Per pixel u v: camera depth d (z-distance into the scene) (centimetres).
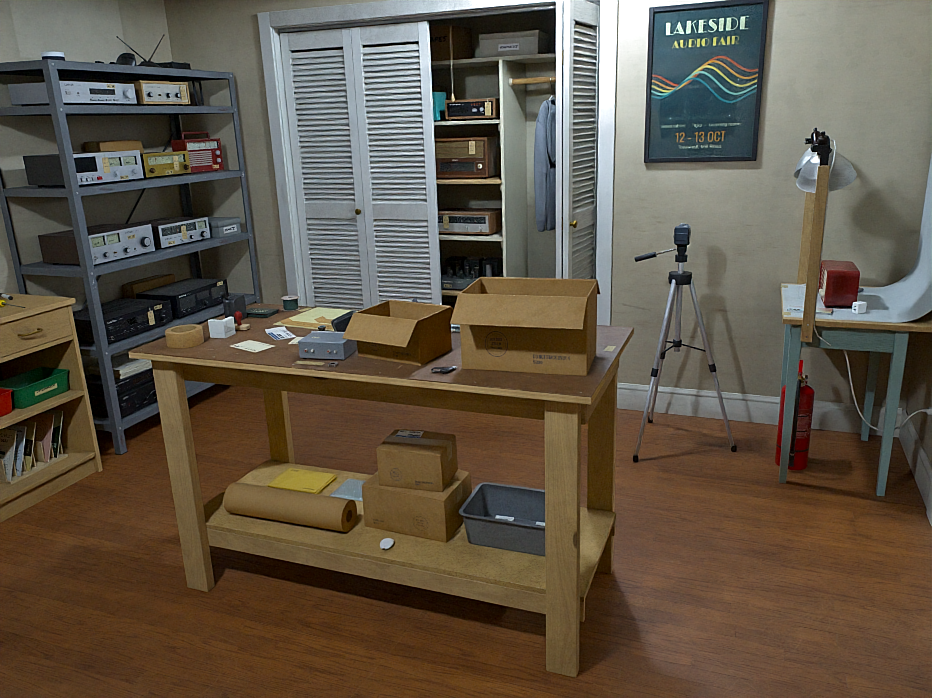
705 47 338.1
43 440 335.3
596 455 246.0
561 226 348.4
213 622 239.5
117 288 415.4
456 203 488.0
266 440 375.8
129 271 422.4
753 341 367.1
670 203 363.0
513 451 353.2
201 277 469.3
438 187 489.4
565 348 193.8
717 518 289.4
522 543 226.4
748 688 204.6
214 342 237.2
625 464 336.2
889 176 327.3
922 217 321.5
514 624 233.1
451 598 246.7
